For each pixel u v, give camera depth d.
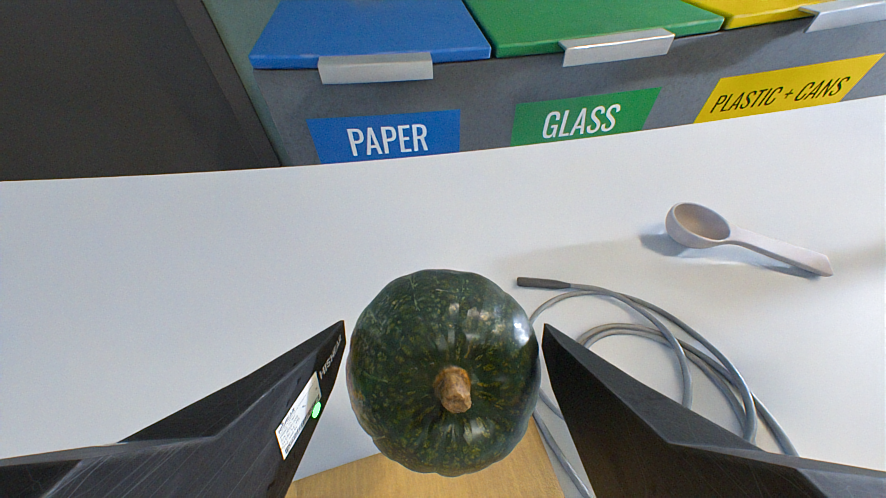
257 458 0.079
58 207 0.380
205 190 0.402
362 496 0.200
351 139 0.596
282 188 0.405
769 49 0.608
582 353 0.100
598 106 0.624
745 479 0.054
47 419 0.239
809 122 0.480
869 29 0.617
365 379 0.107
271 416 0.082
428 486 0.202
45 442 0.230
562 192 0.396
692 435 0.069
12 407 0.245
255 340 0.271
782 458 0.058
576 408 0.099
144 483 0.055
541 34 0.548
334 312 0.287
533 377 0.112
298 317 0.284
